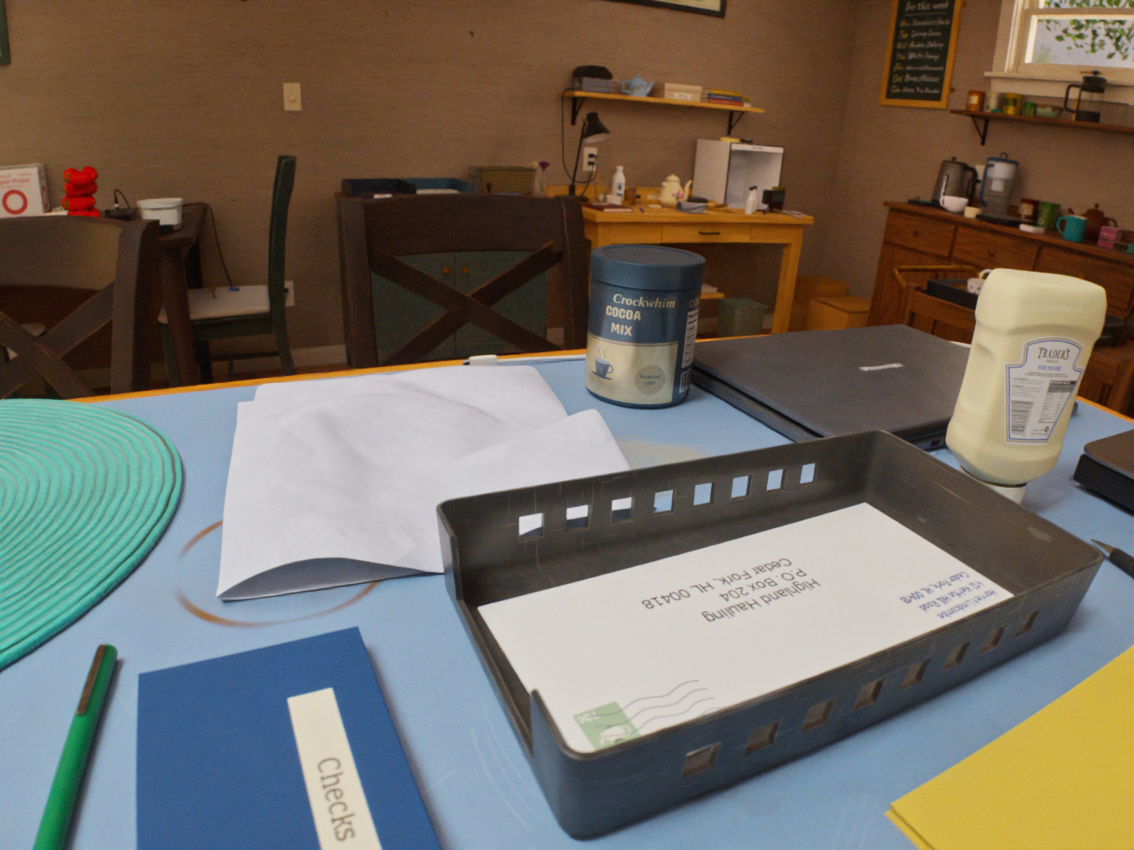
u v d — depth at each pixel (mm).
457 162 3193
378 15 2805
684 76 3453
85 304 800
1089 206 2713
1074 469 474
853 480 412
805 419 476
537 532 371
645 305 502
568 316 1141
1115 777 221
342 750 221
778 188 3420
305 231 3047
